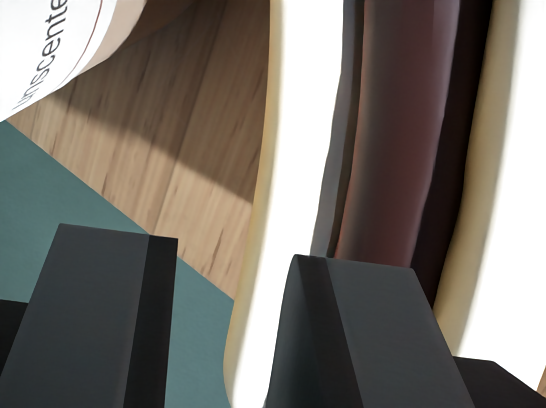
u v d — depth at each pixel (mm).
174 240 75
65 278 66
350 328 65
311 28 225
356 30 227
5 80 235
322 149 243
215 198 317
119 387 55
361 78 228
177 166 320
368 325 66
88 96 328
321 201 249
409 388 59
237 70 296
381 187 235
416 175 230
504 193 216
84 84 327
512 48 198
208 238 325
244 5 287
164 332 61
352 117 239
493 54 207
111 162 334
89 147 336
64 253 70
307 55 229
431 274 242
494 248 223
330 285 71
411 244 238
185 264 912
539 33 195
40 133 345
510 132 208
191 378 845
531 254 225
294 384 69
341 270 74
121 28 262
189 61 303
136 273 69
